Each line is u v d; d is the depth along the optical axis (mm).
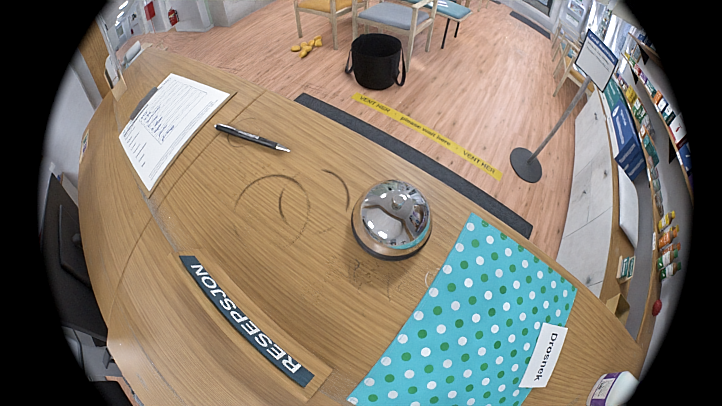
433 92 1869
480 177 1560
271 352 192
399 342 227
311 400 202
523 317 231
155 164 312
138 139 339
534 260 258
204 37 2522
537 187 1543
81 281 193
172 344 210
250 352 179
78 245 233
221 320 190
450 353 220
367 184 301
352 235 276
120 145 340
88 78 292
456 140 1675
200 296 196
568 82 2218
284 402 198
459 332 229
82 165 338
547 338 216
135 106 395
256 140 317
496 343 221
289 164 311
